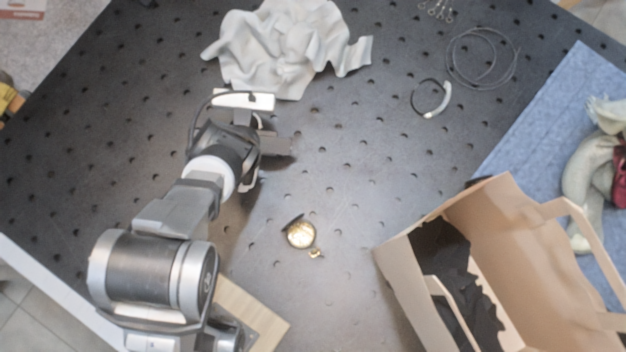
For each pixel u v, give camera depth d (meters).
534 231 0.599
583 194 0.814
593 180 0.835
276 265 0.873
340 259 0.863
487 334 0.800
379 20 0.957
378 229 0.873
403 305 0.817
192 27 0.956
